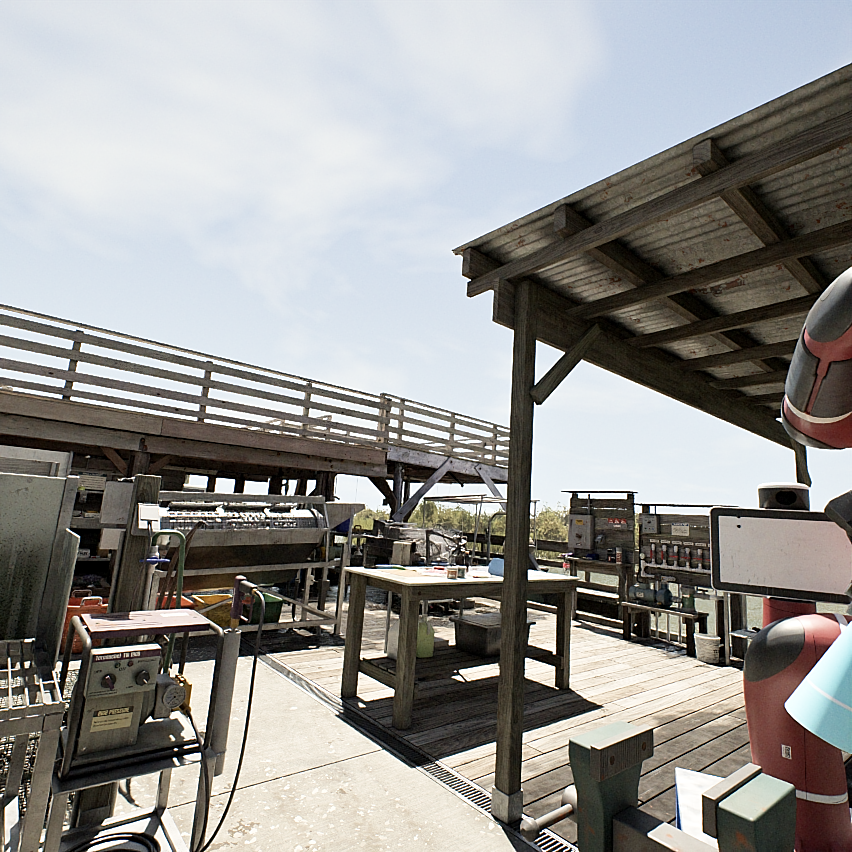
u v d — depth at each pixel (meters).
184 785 2.286
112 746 1.598
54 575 1.910
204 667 3.944
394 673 3.301
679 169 2.037
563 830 2.150
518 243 2.725
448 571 3.493
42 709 1.306
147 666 1.618
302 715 3.158
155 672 1.631
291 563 5.438
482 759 2.742
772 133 1.807
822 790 0.838
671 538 6.299
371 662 3.508
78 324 6.837
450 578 3.477
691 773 1.085
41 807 1.287
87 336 6.896
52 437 6.757
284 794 2.271
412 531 7.775
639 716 3.557
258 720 3.037
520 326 2.596
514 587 2.349
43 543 1.905
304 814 2.133
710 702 3.971
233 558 4.941
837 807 0.835
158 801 1.930
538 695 3.847
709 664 5.171
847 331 0.521
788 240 2.258
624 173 2.090
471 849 1.982
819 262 2.618
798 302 2.781
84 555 8.268
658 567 6.361
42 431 6.695
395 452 10.706
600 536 6.998
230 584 5.282
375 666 3.461
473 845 2.008
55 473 4.236
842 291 0.506
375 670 3.451
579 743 0.555
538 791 2.452
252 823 2.047
